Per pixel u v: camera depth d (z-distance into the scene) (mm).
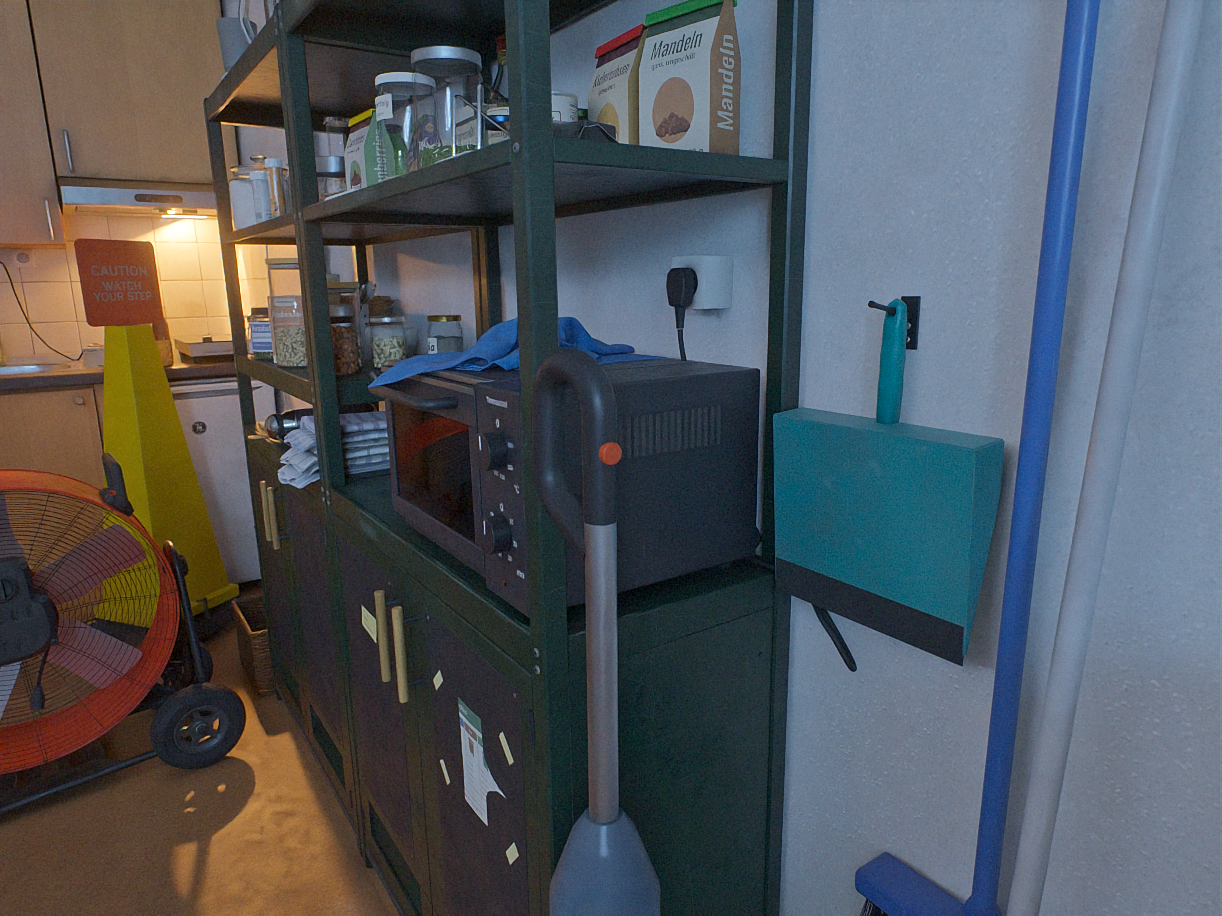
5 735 1870
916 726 869
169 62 2805
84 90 2681
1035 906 655
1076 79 612
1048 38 661
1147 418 639
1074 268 669
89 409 2651
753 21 922
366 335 1687
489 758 943
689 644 900
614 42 1005
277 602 2005
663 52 894
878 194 816
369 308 1928
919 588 771
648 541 873
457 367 964
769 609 970
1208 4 569
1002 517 753
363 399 1442
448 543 965
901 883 864
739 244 991
